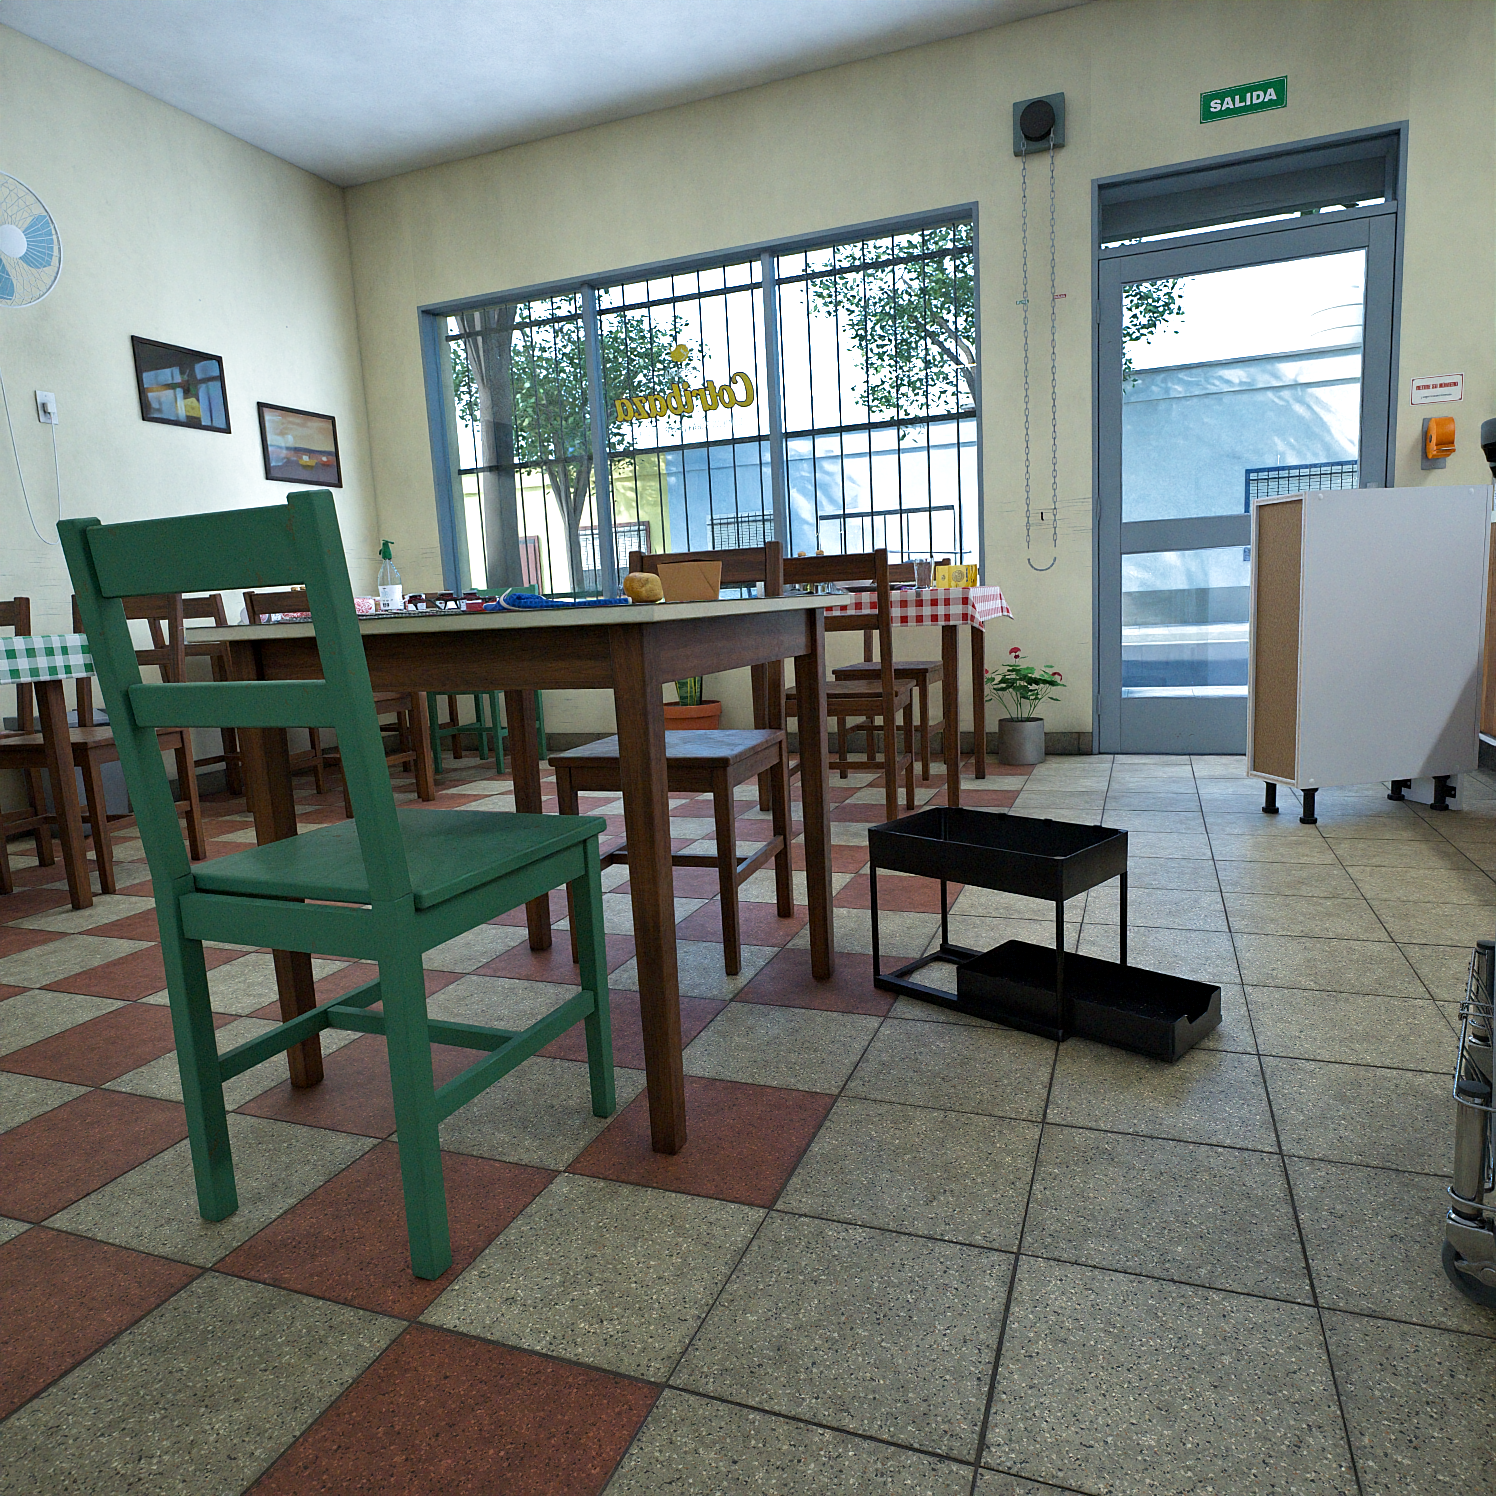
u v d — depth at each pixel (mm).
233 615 4726
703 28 4034
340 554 1013
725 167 4613
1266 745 3120
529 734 2196
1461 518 2956
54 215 3944
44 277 3910
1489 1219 1033
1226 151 3913
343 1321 1098
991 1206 1241
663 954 1346
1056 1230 1189
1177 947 2076
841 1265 1147
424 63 4183
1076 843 1864
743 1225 1230
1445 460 3812
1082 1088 1519
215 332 4627
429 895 1123
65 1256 1239
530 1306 1107
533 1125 1495
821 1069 1624
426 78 4301
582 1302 1109
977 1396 951
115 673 1159
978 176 4241
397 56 4120
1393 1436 883
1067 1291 1085
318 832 1457
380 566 5629
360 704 1040
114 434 4178
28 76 3850
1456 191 3679
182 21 3807
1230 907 2308
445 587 5511
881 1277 1123
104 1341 1087
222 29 3871
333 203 5291
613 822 3560
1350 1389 936
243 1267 1199
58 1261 1230
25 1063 1805
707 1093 1564
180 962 1239
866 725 4277
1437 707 3029
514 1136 1467
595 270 4917
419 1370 1021
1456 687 3032
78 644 2722
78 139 4031
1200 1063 1578
